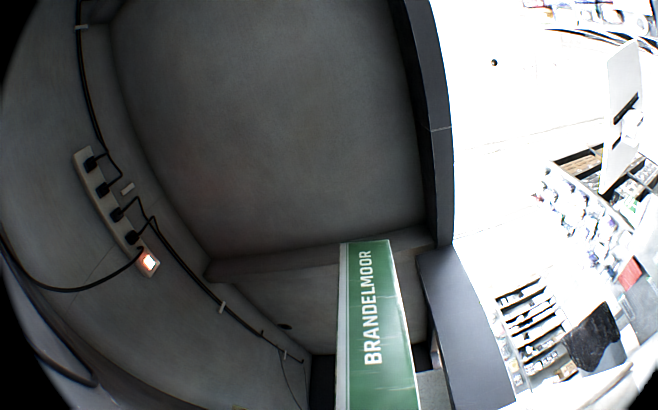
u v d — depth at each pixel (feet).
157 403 0.297
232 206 1.564
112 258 0.826
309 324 2.501
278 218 1.614
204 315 1.514
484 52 5.529
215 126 1.260
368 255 0.743
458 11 4.950
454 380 0.631
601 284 5.996
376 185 1.481
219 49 1.026
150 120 1.197
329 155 1.375
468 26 5.162
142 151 1.303
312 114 1.249
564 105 6.078
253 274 1.620
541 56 5.287
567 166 4.934
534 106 6.260
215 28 0.958
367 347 0.447
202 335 1.374
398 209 1.580
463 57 5.684
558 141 6.887
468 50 5.559
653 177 2.072
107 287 0.699
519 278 11.743
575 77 5.379
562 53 5.035
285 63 1.101
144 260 1.044
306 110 1.237
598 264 3.103
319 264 1.560
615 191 3.087
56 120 0.432
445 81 0.884
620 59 0.909
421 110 1.052
